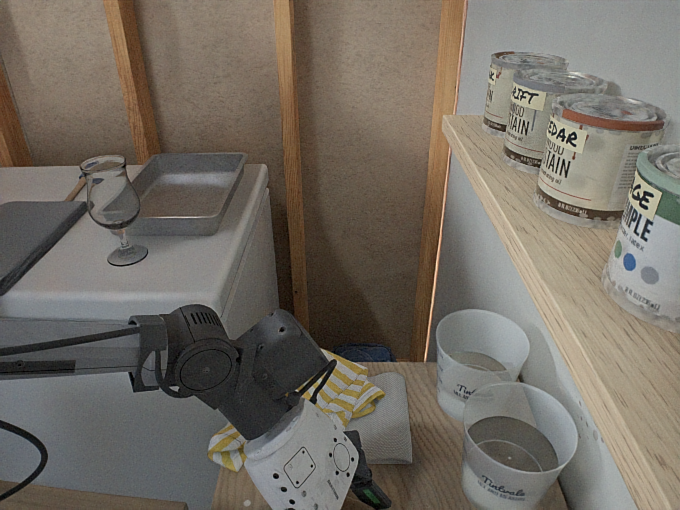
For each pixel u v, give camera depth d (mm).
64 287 776
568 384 595
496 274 897
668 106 402
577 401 570
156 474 1020
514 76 393
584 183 311
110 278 797
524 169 405
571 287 264
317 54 1242
